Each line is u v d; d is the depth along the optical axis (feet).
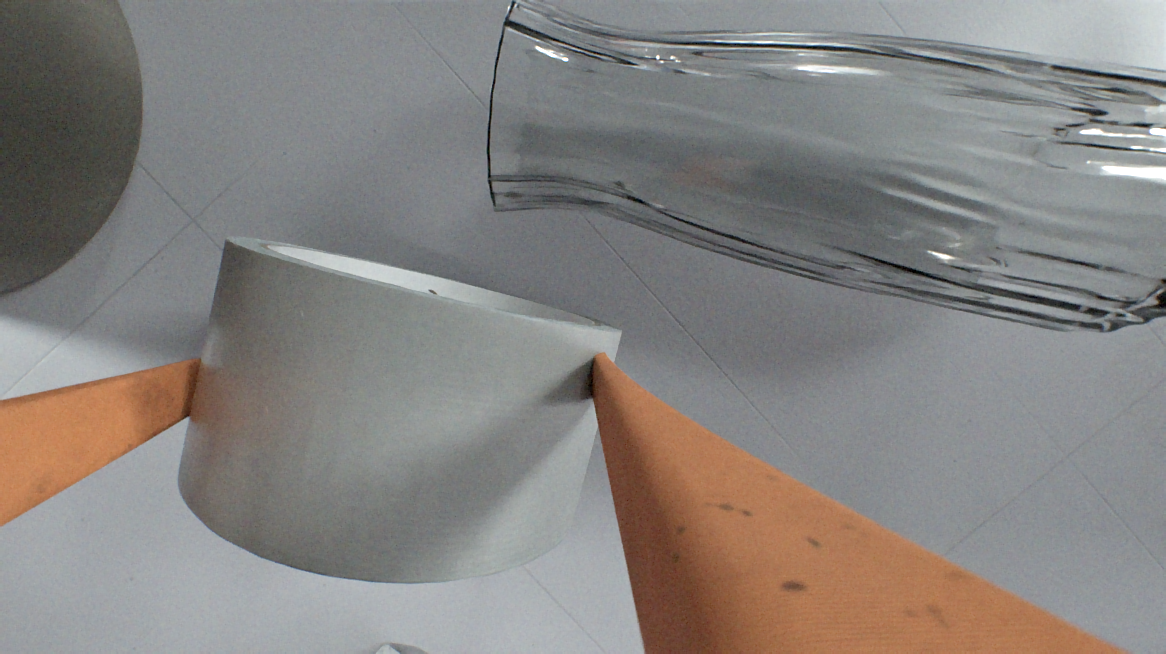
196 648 0.679
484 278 0.645
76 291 0.646
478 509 0.322
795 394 0.655
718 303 0.647
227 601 0.675
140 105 0.619
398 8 0.622
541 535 0.371
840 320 0.649
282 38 0.625
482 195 0.638
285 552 0.297
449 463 0.306
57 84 0.511
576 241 0.642
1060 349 0.651
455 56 0.626
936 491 0.664
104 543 0.669
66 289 0.646
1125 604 0.674
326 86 0.629
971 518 0.666
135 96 0.610
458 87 0.629
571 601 0.674
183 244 0.642
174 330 0.650
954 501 0.665
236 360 0.310
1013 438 0.659
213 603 0.675
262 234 0.641
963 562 0.671
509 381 0.316
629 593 0.674
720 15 0.623
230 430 0.308
